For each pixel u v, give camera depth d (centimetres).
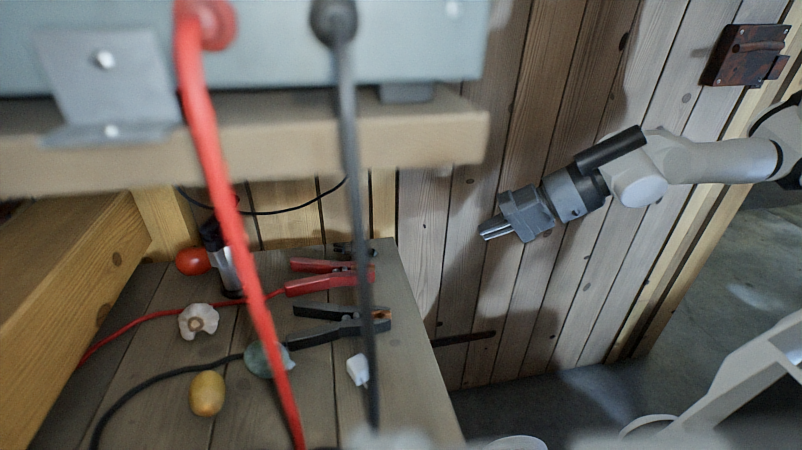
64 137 19.2
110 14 19.2
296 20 21.1
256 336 57.6
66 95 20.6
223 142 22.1
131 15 19.4
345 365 53.4
